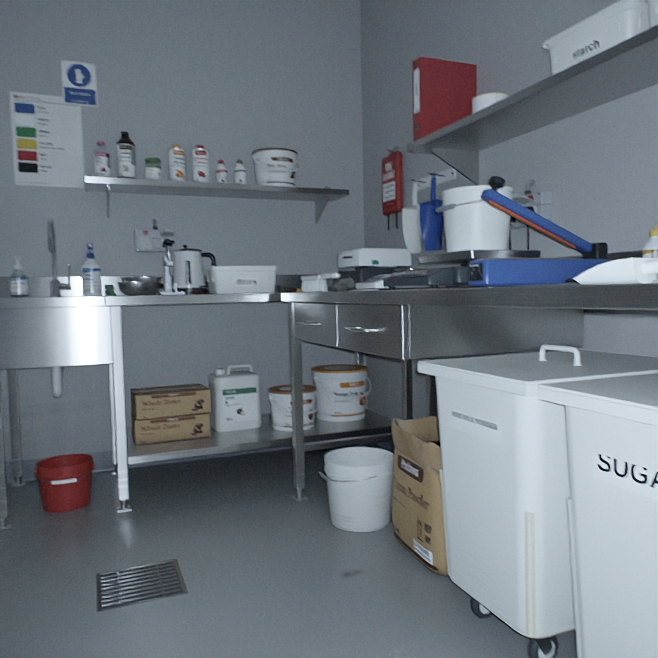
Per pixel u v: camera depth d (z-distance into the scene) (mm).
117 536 2180
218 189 2905
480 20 2393
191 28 3045
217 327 3175
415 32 2852
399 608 1645
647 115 1712
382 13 3148
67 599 1736
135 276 2985
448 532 1567
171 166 2921
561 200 2030
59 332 2312
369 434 2851
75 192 2881
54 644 1513
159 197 3029
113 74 2918
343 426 2906
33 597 1752
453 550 1551
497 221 1768
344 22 3356
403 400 2933
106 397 2983
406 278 1756
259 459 3149
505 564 1351
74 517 2379
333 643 1488
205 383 3167
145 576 1866
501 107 1872
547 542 1288
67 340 2324
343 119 3385
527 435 1259
